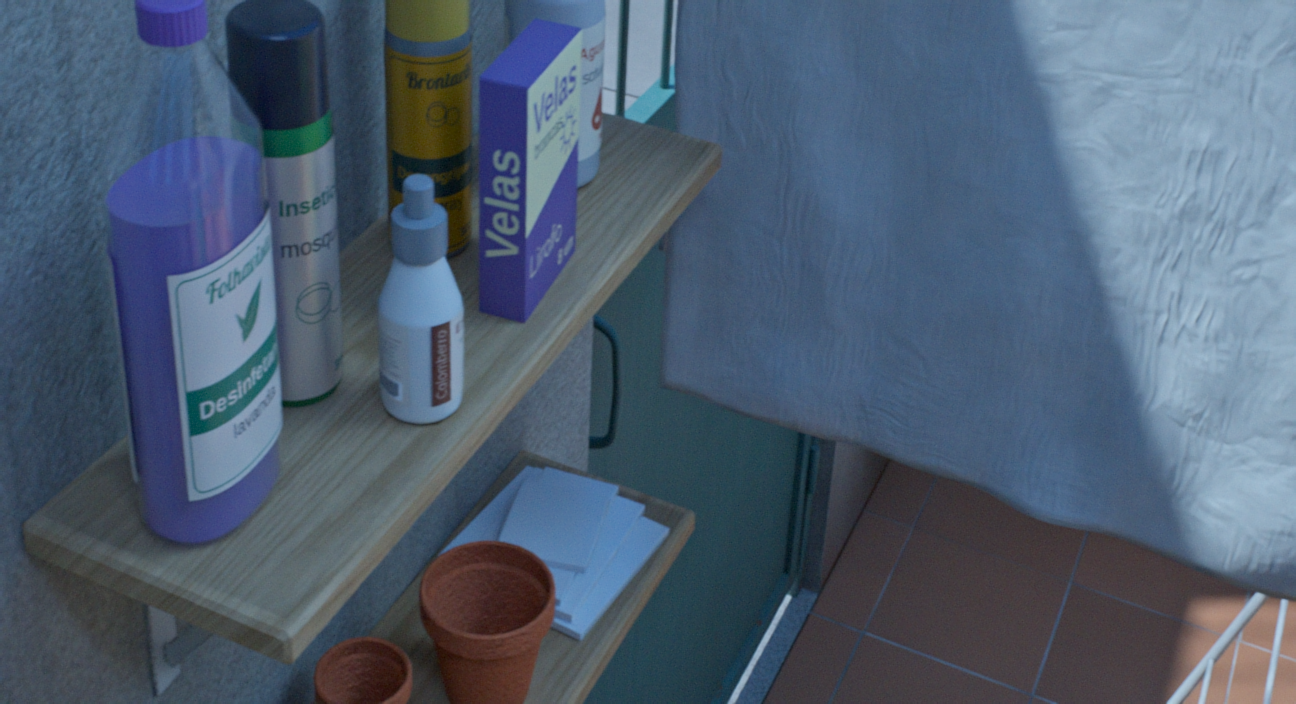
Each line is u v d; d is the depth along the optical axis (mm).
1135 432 1339
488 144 1061
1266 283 1243
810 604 2955
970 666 2854
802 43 1325
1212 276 1261
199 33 818
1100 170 1265
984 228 1321
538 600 1294
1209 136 1220
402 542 1378
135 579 901
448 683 1279
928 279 1364
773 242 1413
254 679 1206
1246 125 1205
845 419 1457
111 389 975
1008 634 2922
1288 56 1174
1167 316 1293
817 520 2913
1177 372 1304
